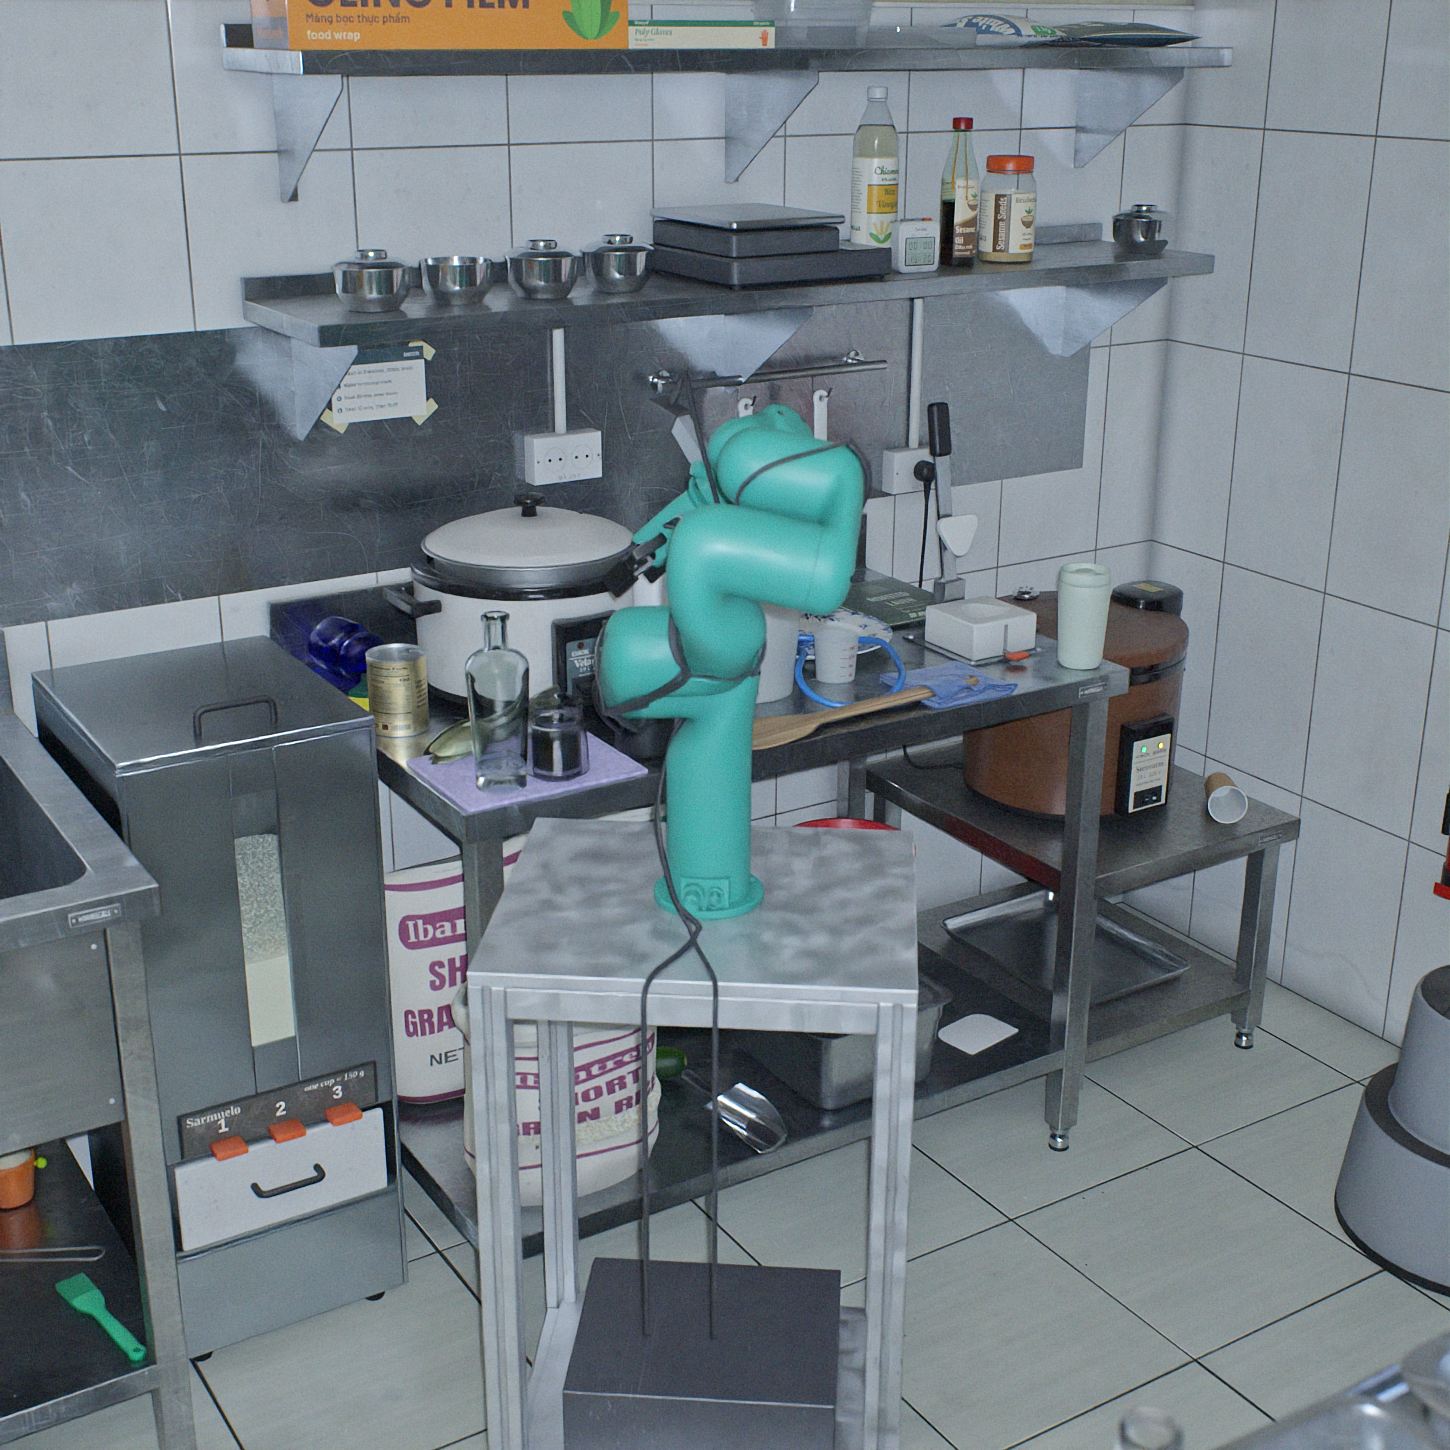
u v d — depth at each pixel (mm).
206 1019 2539
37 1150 2860
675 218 2969
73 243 2618
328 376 2715
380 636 3017
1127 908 4128
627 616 1971
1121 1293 2877
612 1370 2325
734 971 2029
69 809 2405
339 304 2711
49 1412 2344
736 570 1802
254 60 2549
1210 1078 3465
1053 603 3461
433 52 2503
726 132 3099
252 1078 2602
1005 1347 2758
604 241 2831
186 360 2745
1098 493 3773
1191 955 3634
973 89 3338
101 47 2565
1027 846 3287
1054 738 3305
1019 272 3127
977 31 3072
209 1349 2689
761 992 2004
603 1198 2752
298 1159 2680
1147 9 3489
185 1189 2598
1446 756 3366
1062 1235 3014
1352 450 3421
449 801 2437
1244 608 3706
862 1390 2445
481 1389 2667
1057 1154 3229
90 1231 2670
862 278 3018
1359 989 3630
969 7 3282
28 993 2177
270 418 2835
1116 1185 3144
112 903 2177
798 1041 2957
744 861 2163
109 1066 2257
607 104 2979
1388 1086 3053
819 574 1801
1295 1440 1169
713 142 3097
